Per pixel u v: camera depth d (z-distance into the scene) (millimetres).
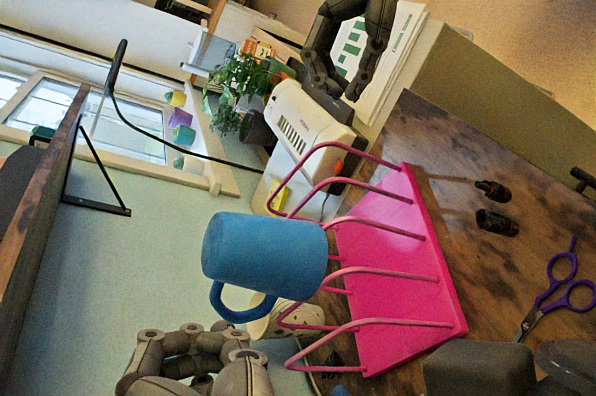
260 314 463
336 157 695
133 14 1753
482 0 1476
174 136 1419
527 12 1281
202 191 1114
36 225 453
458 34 619
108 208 842
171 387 179
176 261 806
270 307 462
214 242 403
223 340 251
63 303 589
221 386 180
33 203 427
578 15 1112
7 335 375
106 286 662
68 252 687
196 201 1052
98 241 749
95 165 982
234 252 386
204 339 250
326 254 423
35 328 528
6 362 401
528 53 1253
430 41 619
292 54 1373
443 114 537
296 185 909
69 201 801
